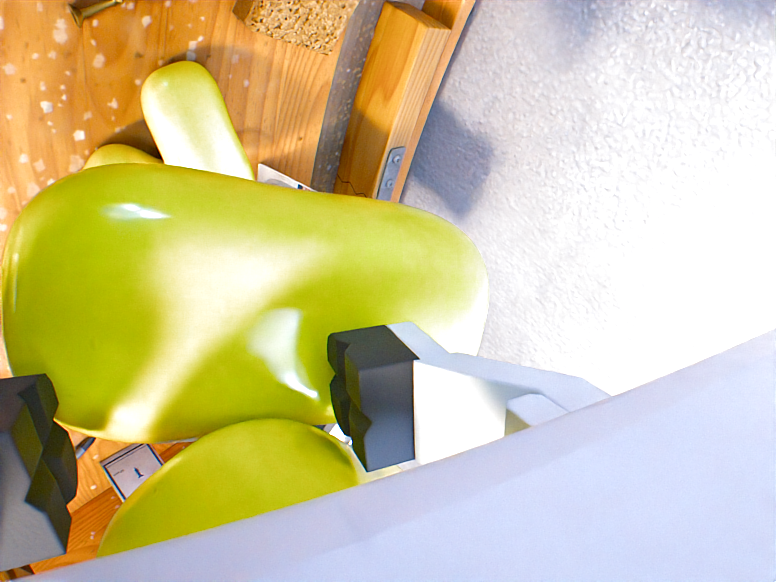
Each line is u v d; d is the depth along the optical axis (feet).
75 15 0.335
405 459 0.208
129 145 0.548
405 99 1.127
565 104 1.276
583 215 1.388
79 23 0.346
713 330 1.384
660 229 1.320
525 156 1.390
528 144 1.371
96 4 0.359
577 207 1.385
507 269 1.588
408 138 1.260
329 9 0.683
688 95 1.150
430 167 1.547
